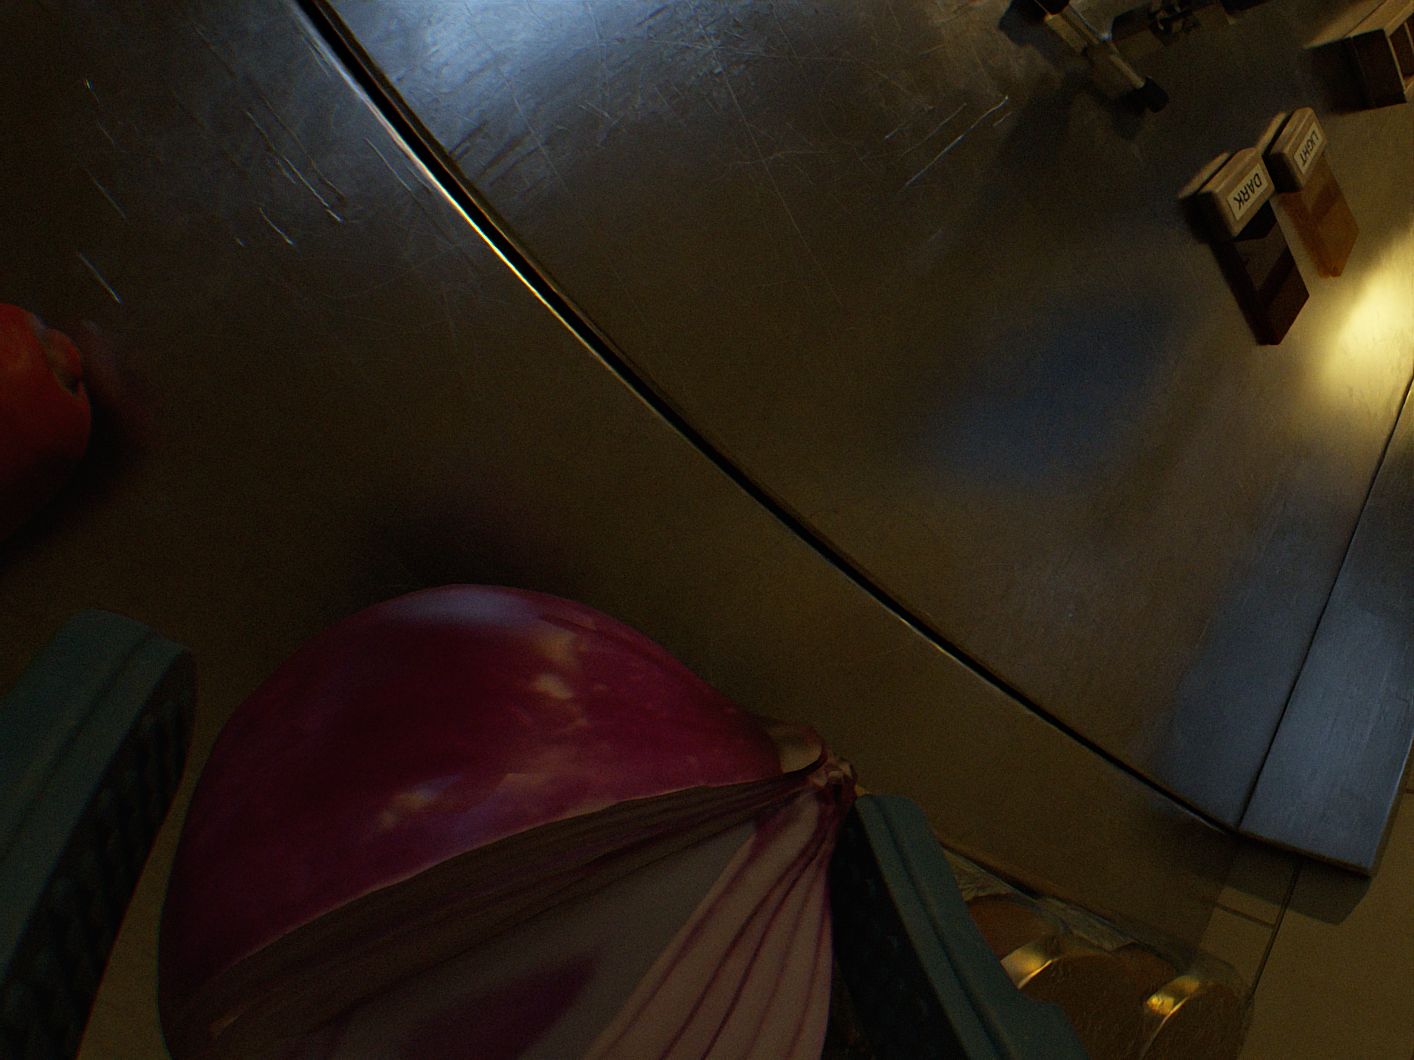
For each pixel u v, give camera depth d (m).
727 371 0.175
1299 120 0.422
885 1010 0.061
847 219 0.204
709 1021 0.051
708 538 0.173
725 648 0.177
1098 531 0.315
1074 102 0.284
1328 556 0.502
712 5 0.152
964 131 0.239
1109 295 0.313
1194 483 0.373
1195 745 0.380
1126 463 0.329
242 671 0.064
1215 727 0.395
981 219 0.251
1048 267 0.282
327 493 0.084
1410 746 0.413
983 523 0.262
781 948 0.059
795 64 0.179
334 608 0.084
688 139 0.156
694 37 0.150
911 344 0.231
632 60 0.136
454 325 0.108
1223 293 0.386
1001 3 0.244
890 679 0.227
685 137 0.155
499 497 0.121
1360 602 0.491
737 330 0.177
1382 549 0.513
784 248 0.187
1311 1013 0.344
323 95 0.070
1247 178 0.374
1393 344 0.582
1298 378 0.457
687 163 0.157
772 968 0.057
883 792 0.222
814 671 0.202
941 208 0.235
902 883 0.070
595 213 0.137
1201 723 0.384
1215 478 0.388
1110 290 0.313
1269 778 0.430
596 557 0.144
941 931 0.067
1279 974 0.364
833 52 0.190
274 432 0.072
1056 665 0.295
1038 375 0.282
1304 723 0.447
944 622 0.247
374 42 0.077
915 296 0.230
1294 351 0.451
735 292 0.175
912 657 0.235
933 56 0.223
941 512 0.245
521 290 0.122
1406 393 0.609
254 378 0.067
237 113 0.054
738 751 0.058
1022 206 0.267
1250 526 0.418
